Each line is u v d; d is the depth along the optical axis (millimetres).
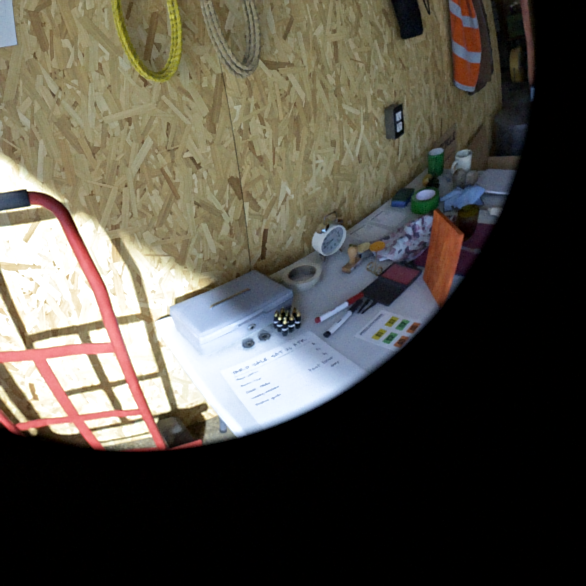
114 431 673
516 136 1048
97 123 824
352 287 626
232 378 458
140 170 834
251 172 903
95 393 700
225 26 934
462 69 1163
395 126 1014
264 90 941
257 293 668
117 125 835
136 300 784
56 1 837
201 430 694
